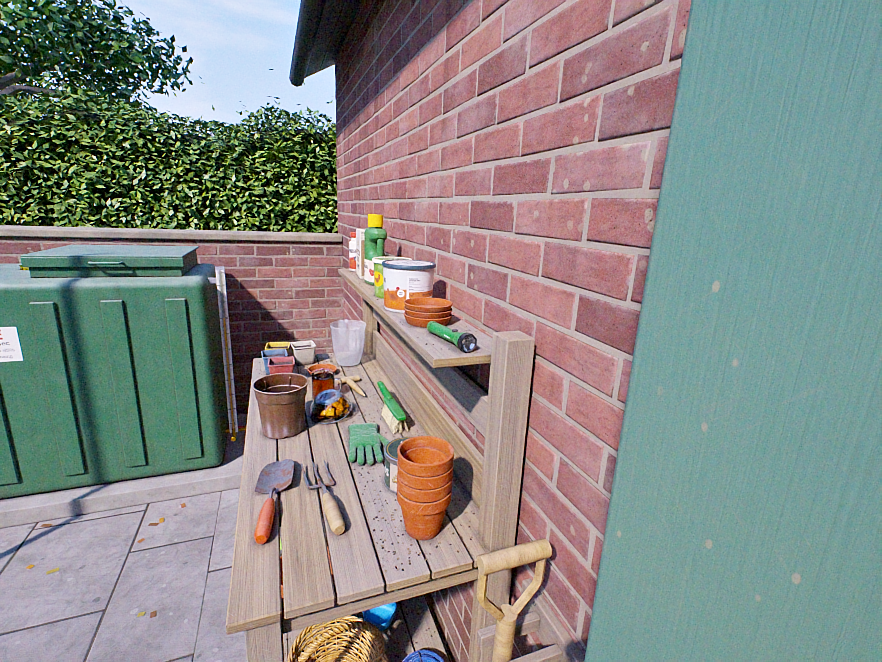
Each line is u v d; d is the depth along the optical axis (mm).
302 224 4057
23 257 1955
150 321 2153
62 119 3270
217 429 2414
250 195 3864
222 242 2834
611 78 628
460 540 941
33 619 1651
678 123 161
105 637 1593
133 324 2131
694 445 170
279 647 789
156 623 1652
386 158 1835
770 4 136
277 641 784
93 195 3384
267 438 1317
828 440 137
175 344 2205
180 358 2230
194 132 3707
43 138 3267
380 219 1536
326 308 3180
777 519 150
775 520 151
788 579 150
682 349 170
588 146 683
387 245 1891
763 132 141
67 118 3388
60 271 2027
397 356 1730
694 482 172
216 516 2223
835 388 134
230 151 3849
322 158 3940
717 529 167
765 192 142
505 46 900
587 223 694
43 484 2170
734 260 152
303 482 1115
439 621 1494
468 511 1033
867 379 128
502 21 906
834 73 126
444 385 1214
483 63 986
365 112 2159
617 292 637
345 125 2728
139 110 3859
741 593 163
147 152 3547
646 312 180
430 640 1394
